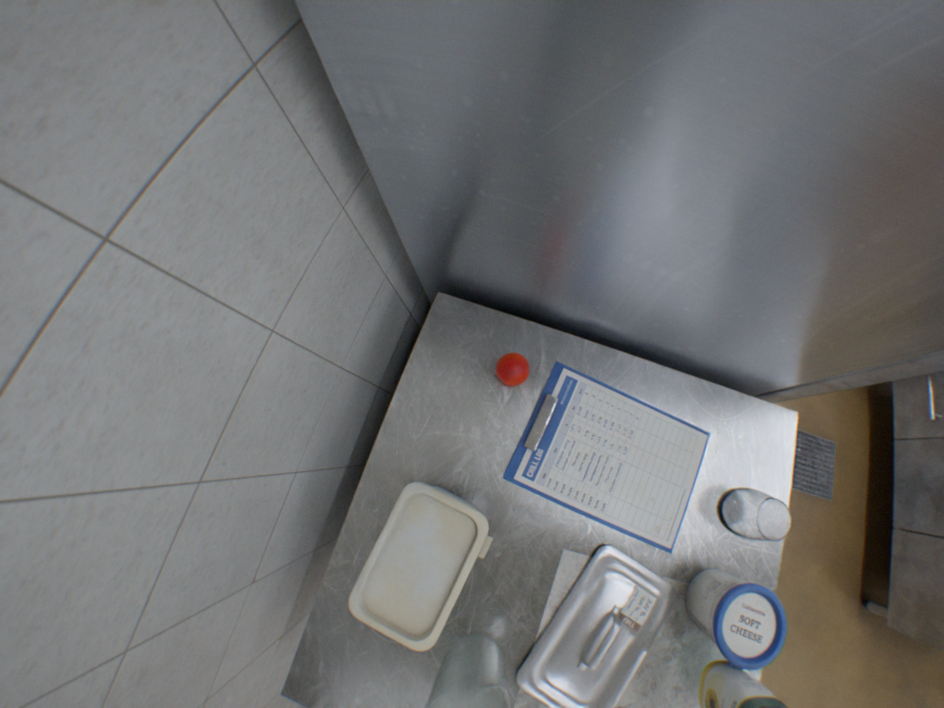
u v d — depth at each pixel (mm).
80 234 176
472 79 238
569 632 465
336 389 578
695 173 253
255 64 246
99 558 235
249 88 249
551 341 604
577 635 462
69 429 197
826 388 511
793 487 1396
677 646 463
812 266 292
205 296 280
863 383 453
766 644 391
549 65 212
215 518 362
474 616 471
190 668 366
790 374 507
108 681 258
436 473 532
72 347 188
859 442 1457
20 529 178
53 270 168
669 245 344
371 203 498
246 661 493
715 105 199
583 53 197
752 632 395
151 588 291
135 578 271
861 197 213
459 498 494
